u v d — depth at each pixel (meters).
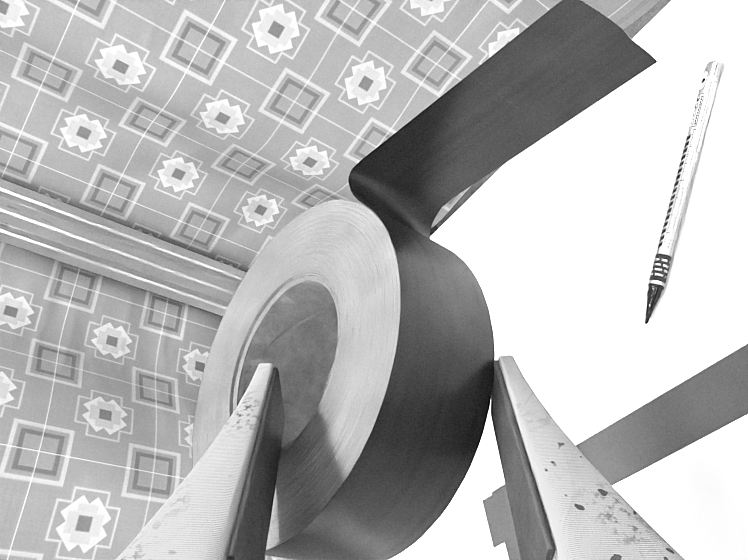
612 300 0.379
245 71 0.434
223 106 0.447
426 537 0.435
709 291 0.333
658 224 0.371
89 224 0.485
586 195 0.423
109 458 0.421
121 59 0.415
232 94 0.442
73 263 0.486
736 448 0.298
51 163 0.475
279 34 0.422
